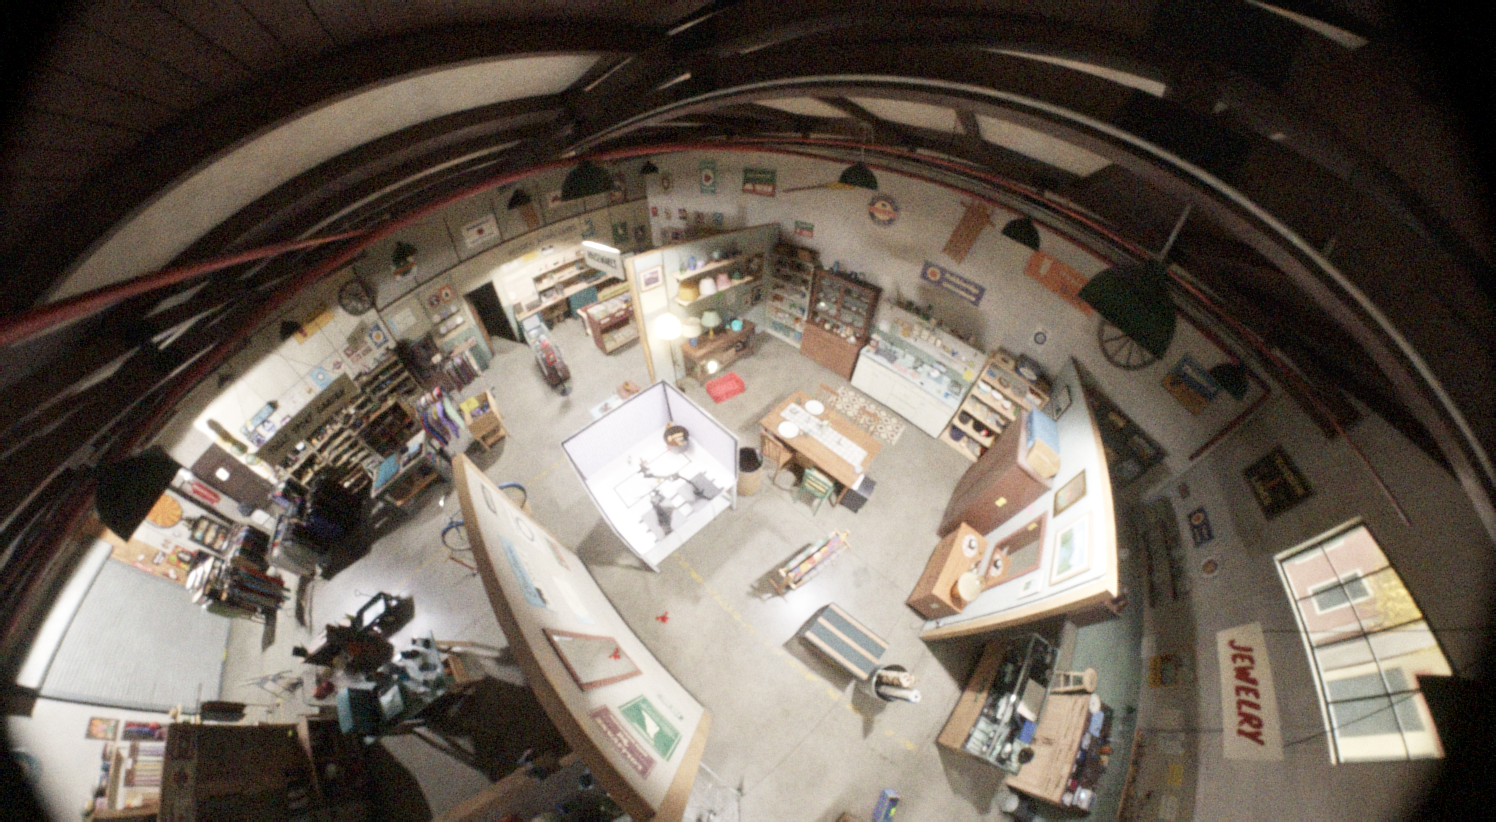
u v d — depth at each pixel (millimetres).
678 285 4521
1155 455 1699
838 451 3772
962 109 381
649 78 825
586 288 7306
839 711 2191
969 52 228
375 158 581
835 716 2154
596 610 2368
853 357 5407
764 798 1508
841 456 3723
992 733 1235
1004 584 1867
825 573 3404
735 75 624
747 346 6253
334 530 2207
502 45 372
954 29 211
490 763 1317
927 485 4197
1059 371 2784
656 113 934
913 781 1406
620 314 6104
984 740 1308
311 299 2019
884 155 2431
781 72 541
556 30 442
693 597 3220
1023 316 2924
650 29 641
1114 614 1525
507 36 354
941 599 2387
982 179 1839
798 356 6356
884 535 3700
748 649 2788
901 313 4579
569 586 2214
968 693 1919
